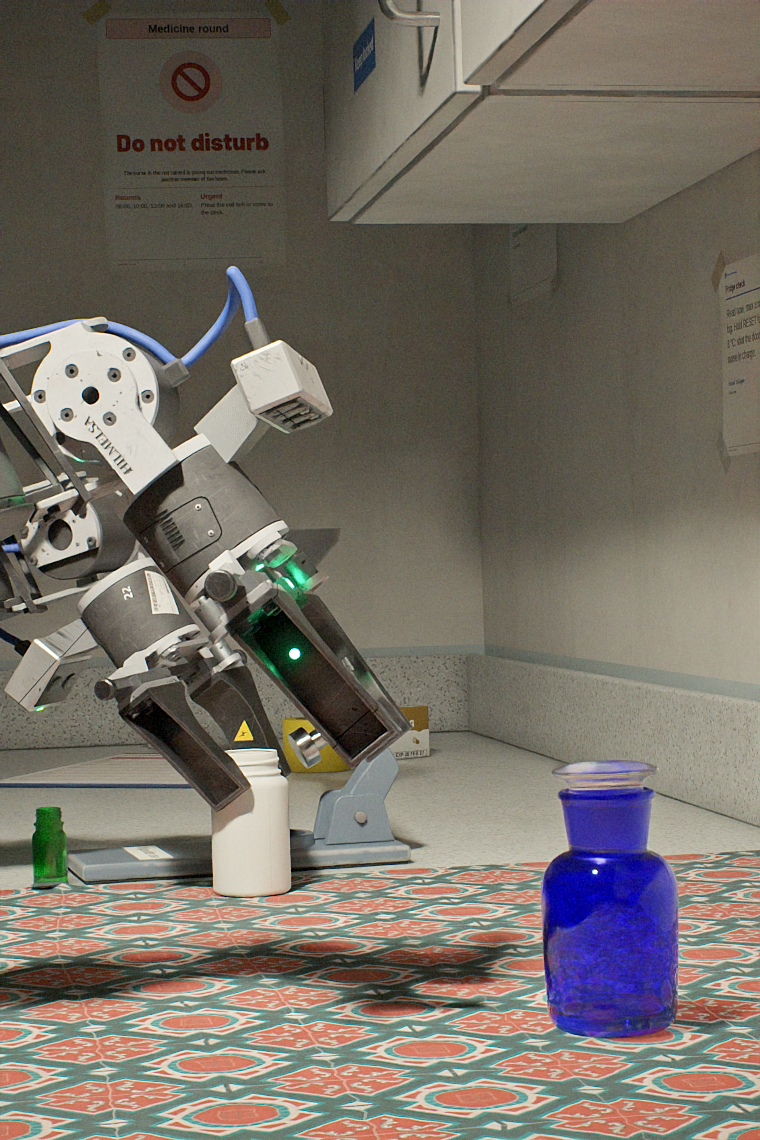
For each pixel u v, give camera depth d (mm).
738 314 1774
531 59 1384
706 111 1564
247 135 2672
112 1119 847
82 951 1219
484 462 2690
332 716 991
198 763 1389
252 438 1026
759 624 1753
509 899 1357
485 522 2694
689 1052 932
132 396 1001
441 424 2711
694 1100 851
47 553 1428
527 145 1675
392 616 2701
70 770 2265
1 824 1847
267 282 2677
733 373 1790
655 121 1596
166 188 2656
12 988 1117
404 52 1655
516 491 2534
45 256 2634
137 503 1009
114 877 1483
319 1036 984
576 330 2262
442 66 1524
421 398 2707
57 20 2637
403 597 2703
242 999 1072
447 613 2712
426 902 1355
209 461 1011
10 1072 931
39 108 2633
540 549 2433
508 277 2543
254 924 1293
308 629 969
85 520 1416
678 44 1355
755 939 1194
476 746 2472
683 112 1566
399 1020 1013
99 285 2644
